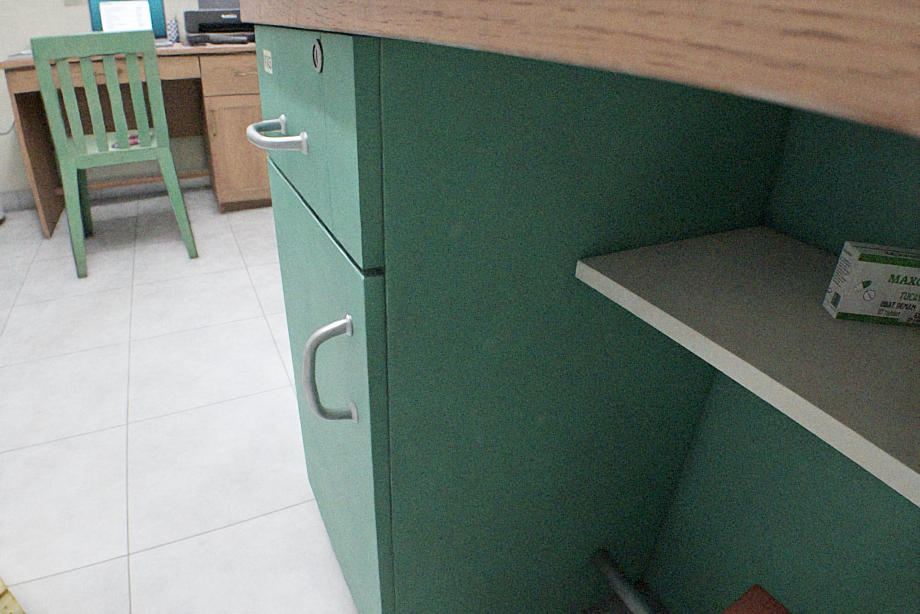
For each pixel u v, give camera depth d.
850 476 0.572
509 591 0.732
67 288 1.820
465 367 0.500
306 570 0.939
